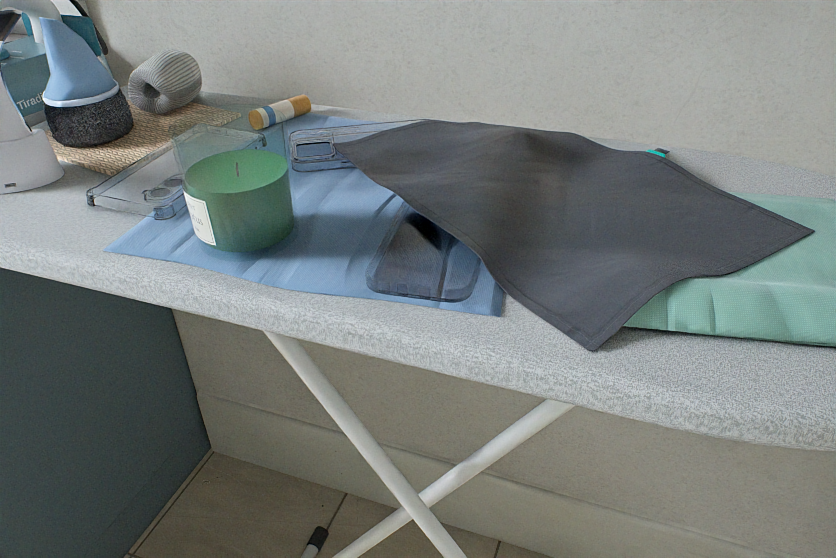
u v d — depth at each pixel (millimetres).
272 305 430
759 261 449
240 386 1317
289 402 1288
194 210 450
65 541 1101
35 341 968
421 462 1222
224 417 1375
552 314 408
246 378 1295
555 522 1180
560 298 417
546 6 717
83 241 497
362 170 566
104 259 476
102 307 1082
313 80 870
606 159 594
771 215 497
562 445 1085
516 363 381
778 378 361
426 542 1270
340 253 474
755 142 718
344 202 540
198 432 1416
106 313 1093
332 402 691
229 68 907
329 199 545
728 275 434
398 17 782
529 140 579
